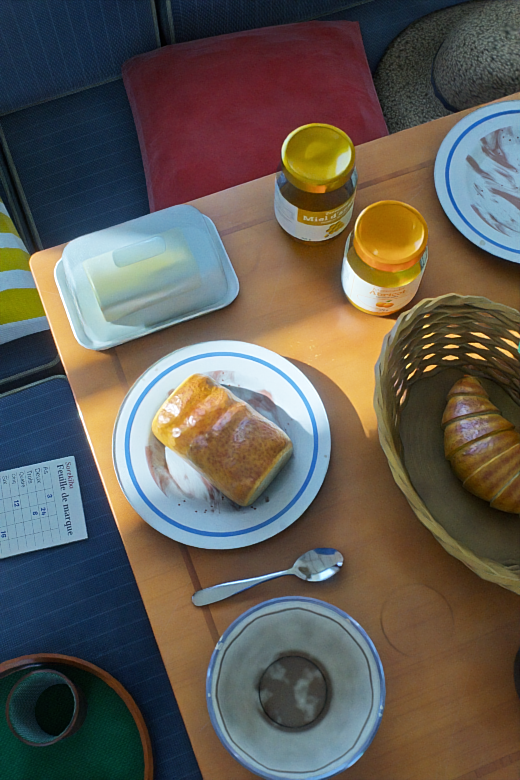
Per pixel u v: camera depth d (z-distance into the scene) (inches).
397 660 29.91
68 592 41.67
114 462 31.61
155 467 31.82
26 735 36.48
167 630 30.27
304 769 26.94
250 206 36.23
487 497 30.43
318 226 33.95
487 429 30.40
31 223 49.10
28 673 36.84
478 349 32.55
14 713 36.81
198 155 45.46
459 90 48.25
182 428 30.83
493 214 35.82
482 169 36.58
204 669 29.82
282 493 31.33
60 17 46.16
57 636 40.92
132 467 31.63
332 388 33.40
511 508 30.19
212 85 46.73
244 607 30.54
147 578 30.90
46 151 50.55
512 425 30.80
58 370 46.67
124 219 48.87
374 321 34.38
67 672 40.22
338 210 33.33
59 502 43.01
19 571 42.03
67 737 38.81
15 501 43.03
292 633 29.32
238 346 33.22
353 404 33.17
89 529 42.79
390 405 31.51
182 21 49.69
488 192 36.18
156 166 46.38
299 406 32.46
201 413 30.86
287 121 46.33
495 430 30.38
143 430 32.18
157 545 31.31
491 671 29.77
